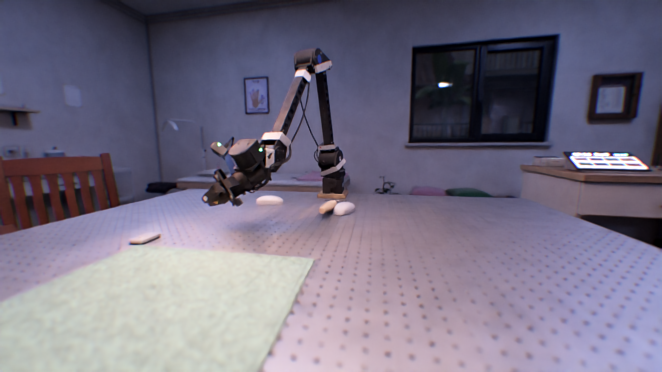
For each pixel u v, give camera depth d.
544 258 0.540
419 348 0.306
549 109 2.818
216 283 0.443
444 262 0.525
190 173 3.881
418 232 0.702
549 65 2.792
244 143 0.689
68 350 0.300
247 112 3.540
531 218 0.824
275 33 3.318
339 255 0.561
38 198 1.435
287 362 0.287
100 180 1.663
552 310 0.378
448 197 1.148
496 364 0.283
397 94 3.097
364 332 0.332
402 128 3.137
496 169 2.974
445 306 0.384
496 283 0.446
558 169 1.323
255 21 3.353
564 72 2.710
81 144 2.950
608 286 0.434
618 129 2.676
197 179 2.944
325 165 1.145
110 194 1.682
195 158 3.827
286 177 2.978
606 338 0.319
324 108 1.059
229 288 0.427
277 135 0.780
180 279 0.457
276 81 3.400
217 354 0.293
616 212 1.120
